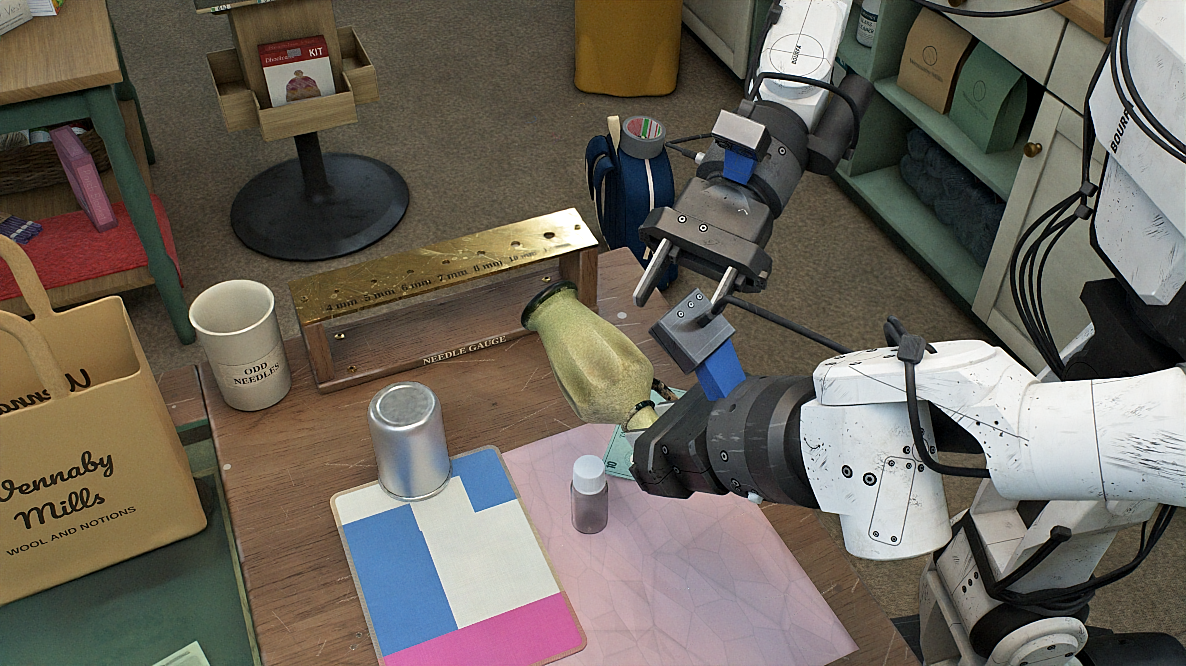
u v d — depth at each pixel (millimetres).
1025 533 1258
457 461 1086
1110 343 1028
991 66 2356
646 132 2489
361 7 3722
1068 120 2039
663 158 2467
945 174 2615
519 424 1127
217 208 2895
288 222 2794
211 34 3581
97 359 976
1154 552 2105
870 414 626
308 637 947
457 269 1147
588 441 1110
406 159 3063
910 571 2072
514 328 1212
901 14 2536
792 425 685
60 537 948
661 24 3153
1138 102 799
